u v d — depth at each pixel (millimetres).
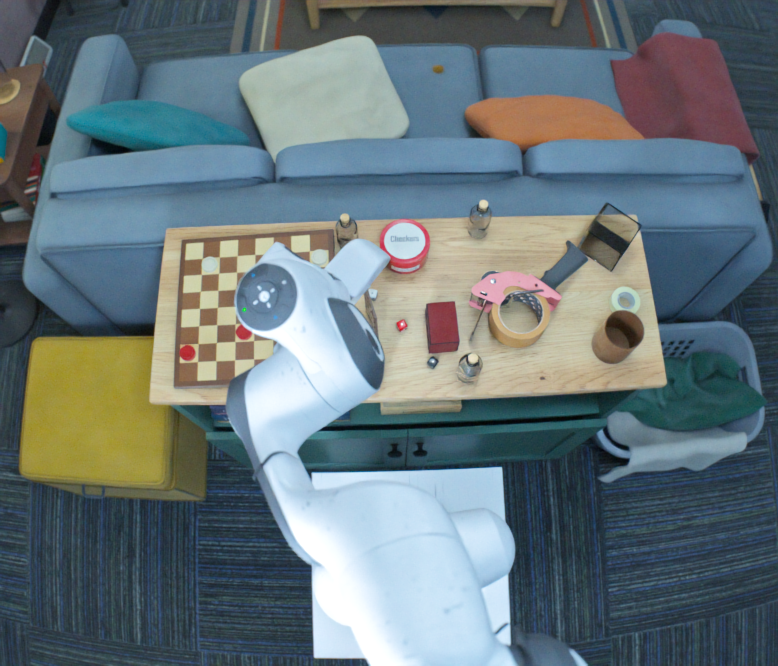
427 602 443
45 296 1618
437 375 1147
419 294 1207
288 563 1844
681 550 1835
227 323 1174
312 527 543
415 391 1137
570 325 1182
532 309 1194
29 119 1832
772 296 2168
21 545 1833
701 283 1695
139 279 1542
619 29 2662
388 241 1194
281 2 2723
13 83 1817
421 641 424
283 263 670
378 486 533
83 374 1649
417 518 502
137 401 1622
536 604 1788
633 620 1754
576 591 1799
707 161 1420
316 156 1418
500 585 1086
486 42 2616
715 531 1852
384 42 2616
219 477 1945
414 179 1432
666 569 1813
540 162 1427
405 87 1972
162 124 1587
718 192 1433
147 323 1828
